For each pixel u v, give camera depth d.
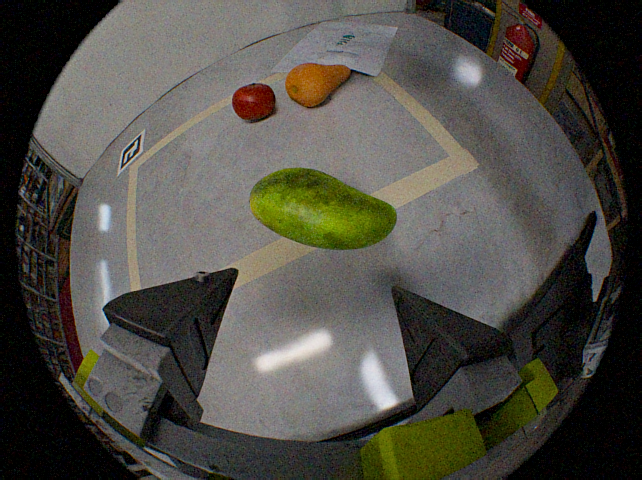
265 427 0.171
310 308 0.209
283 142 0.278
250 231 0.244
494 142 0.237
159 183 0.297
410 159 0.244
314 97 0.256
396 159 0.247
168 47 0.301
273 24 0.386
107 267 0.267
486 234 0.204
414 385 0.065
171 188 0.287
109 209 0.311
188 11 0.234
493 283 0.187
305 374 0.188
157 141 0.339
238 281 0.227
